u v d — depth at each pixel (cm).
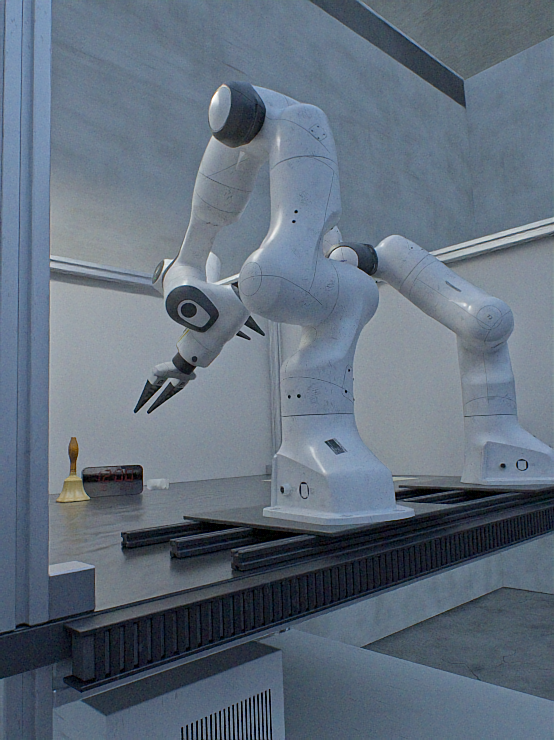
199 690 101.5
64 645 46.3
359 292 91.1
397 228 324.7
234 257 241.1
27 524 45.9
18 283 46.9
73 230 194.3
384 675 178.9
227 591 54.4
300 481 81.6
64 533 92.9
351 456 79.9
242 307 123.9
